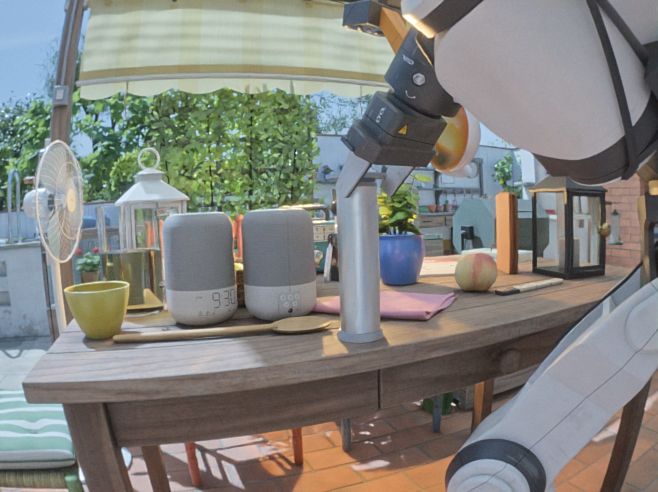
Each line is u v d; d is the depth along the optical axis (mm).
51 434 655
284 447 1612
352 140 450
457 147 835
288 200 2109
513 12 135
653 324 335
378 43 2163
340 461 1495
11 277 2967
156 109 1870
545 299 702
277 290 629
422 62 388
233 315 700
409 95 410
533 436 455
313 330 581
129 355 482
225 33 1885
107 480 433
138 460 1437
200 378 436
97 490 427
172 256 606
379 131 442
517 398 500
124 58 1704
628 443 863
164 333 546
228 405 501
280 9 1942
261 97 2024
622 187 3176
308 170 2162
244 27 1907
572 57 140
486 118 204
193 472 1286
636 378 354
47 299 1793
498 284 880
